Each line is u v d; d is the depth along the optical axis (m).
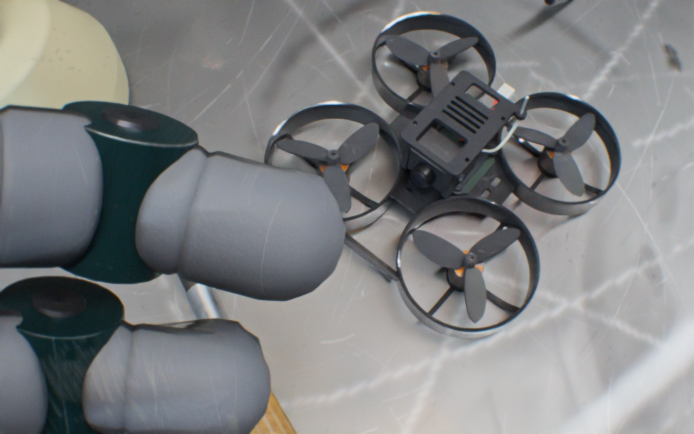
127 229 0.063
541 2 0.279
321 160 0.229
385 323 0.221
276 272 0.065
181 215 0.063
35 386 0.059
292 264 0.065
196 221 0.063
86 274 0.063
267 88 0.258
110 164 0.060
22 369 0.058
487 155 0.231
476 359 0.216
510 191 0.230
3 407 0.056
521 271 0.228
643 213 0.238
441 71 0.246
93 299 0.069
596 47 0.270
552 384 0.212
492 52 0.248
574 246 0.232
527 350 0.217
